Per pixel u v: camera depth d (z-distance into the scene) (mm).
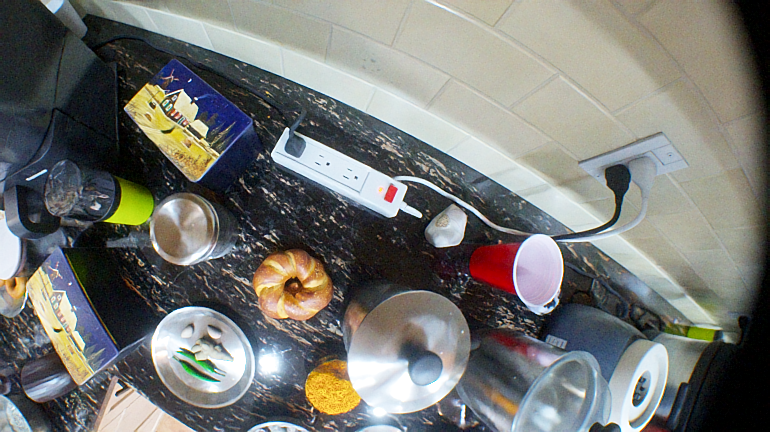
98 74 372
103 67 391
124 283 362
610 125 167
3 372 312
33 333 339
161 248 269
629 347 182
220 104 320
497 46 189
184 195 283
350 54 310
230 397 312
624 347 185
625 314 311
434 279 360
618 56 117
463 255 367
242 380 325
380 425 297
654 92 111
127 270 371
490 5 160
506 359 213
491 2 157
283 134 381
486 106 263
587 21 117
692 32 58
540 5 134
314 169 368
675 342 194
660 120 120
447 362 199
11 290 332
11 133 200
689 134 102
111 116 394
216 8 333
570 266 347
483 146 331
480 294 351
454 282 358
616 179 186
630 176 177
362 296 292
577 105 180
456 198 381
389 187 353
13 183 254
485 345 258
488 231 374
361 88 366
